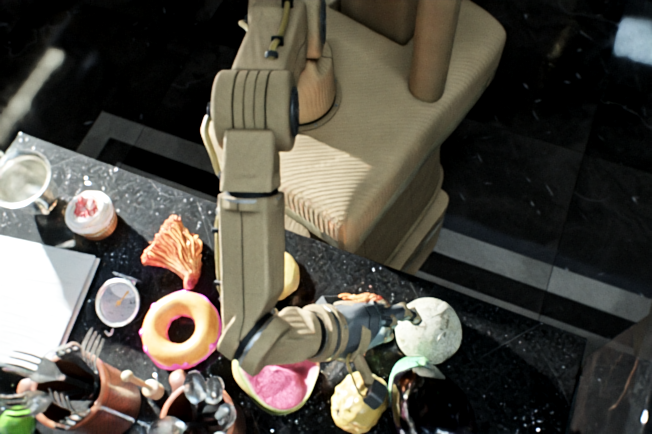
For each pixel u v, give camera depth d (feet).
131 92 5.945
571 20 6.006
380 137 2.742
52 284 2.727
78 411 2.035
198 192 5.433
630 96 5.595
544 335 2.558
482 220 5.160
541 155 5.390
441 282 4.951
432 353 2.438
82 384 2.300
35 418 2.475
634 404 1.762
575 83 5.690
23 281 2.741
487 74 3.094
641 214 5.100
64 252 2.790
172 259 2.714
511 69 5.799
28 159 2.835
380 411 2.320
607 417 1.999
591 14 6.023
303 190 2.694
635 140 5.399
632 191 5.193
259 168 1.704
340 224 2.652
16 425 2.387
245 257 1.771
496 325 2.587
